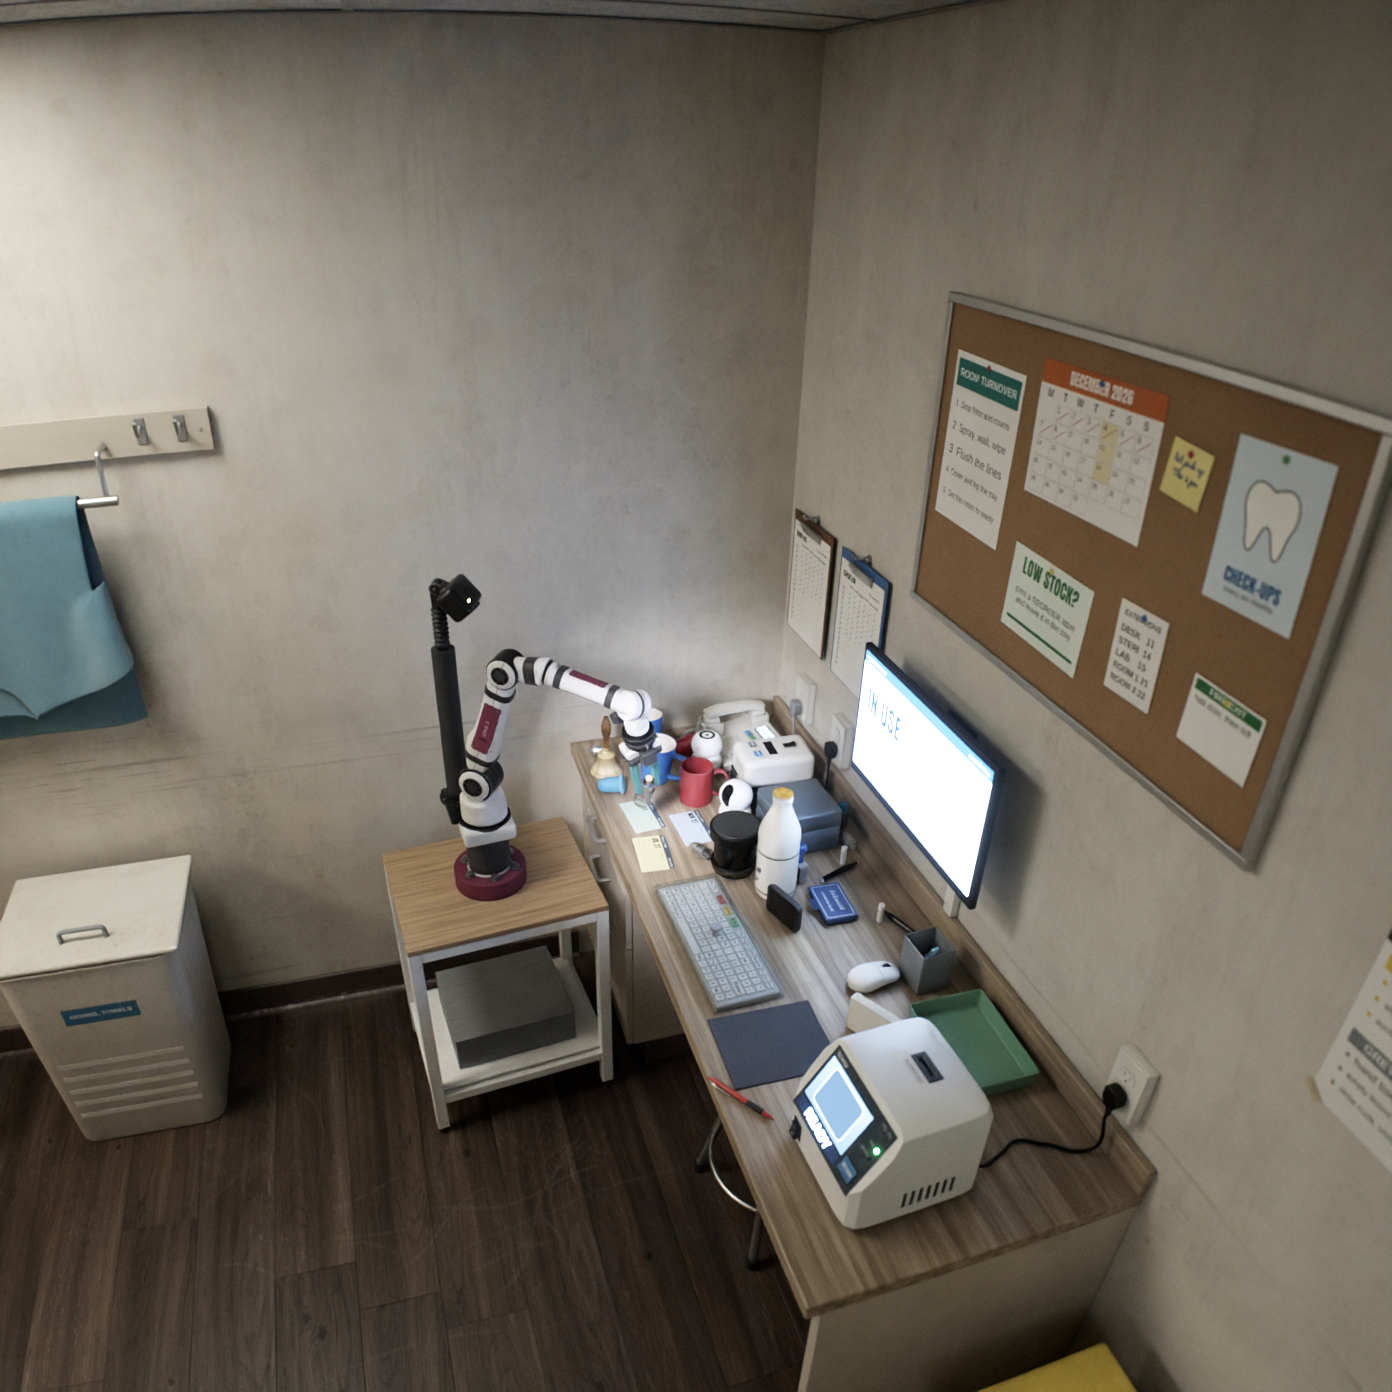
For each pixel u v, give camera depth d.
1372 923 1.107
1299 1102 1.236
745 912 2.133
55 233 1.789
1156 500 1.339
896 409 2.004
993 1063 1.783
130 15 1.638
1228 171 1.145
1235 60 1.100
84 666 2.091
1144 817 1.469
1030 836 1.761
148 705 2.303
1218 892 1.342
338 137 1.867
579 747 2.688
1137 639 1.413
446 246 2.028
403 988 2.927
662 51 1.964
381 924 2.816
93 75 1.682
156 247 1.860
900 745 1.983
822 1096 1.556
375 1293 2.126
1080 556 1.510
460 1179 2.391
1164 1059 1.485
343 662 2.405
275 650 2.338
